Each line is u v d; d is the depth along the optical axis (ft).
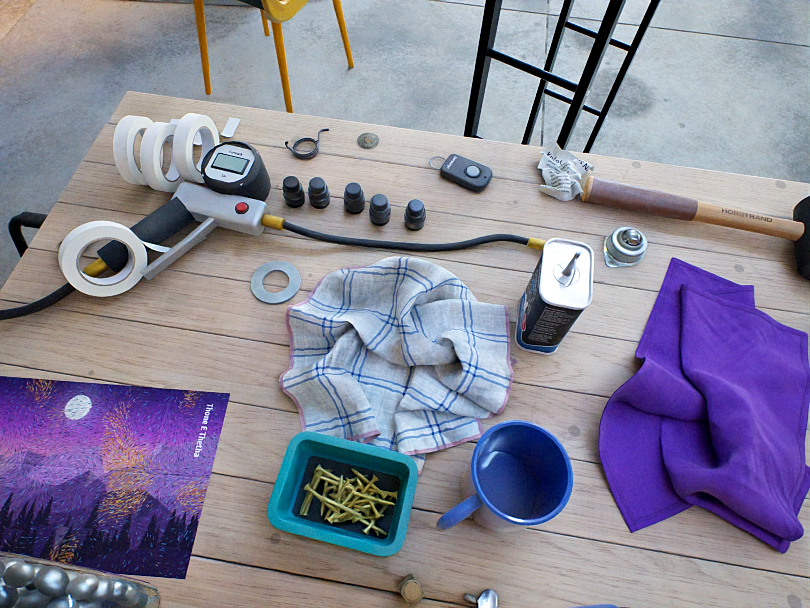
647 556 1.496
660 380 1.620
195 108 2.333
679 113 6.722
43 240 1.966
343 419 1.631
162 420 1.646
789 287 1.956
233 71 6.880
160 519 1.507
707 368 1.746
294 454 1.484
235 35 7.245
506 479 1.570
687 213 2.006
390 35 7.340
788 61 7.301
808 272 1.922
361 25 7.433
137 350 1.761
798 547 1.518
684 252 2.021
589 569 1.475
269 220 1.903
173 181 2.041
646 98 6.844
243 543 1.483
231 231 2.011
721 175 2.223
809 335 1.859
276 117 2.319
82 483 1.548
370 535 1.484
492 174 2.146
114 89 6.650
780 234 1.966
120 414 1.652
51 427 1.626
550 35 7.440
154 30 7.250
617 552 1.499
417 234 2.028
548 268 1.558
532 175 2.193
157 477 1.563
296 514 1.506
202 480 1.562
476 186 2.107
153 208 2.054
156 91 6.653
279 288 1.893
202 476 1.567
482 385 1.629
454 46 7.260
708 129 6.592
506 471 1.581
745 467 1.450
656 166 2.238
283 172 2.164
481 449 1.487
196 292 1.876
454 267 1.958
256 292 1.867
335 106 6.610
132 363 1.738
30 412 1.647
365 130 2.295
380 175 2.170
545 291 1.519
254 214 1.887
